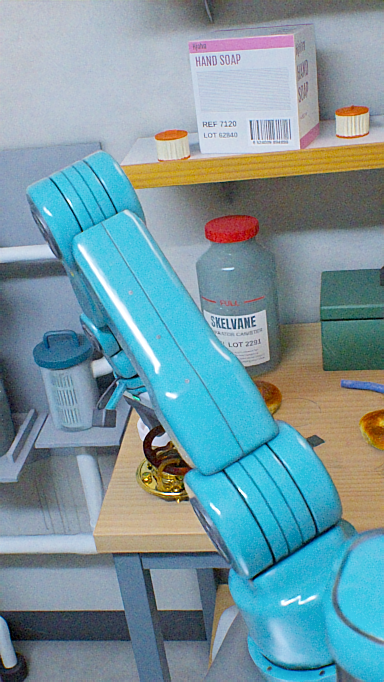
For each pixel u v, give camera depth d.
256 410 0.689
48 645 2.105
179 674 1.974
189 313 0.713
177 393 0.684
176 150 1.276
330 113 1.410
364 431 1.219
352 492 1.123
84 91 1.438
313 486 0.673
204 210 1.520
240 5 1.343
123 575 1.166
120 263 0.724
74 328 1.658
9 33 1.405
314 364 1.453
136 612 1.199
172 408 0.682
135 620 1.208
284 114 1.222
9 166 1.508
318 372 1.426
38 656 2.077
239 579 0.738
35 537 1.776
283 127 1.233
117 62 1.408
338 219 1.500
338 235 1.514
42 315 1.651
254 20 1.352
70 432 1.575
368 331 1.375
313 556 0.692
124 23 1.377
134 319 0.709
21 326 1.669
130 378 1.067
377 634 0.384
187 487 0.710
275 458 0.681
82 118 1.462
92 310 0.940
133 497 1.172
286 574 0.686
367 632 0.387
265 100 1.224
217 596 1.893
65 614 2.073
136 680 1.973
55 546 1.760
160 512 1.134
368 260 1.531
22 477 1.876
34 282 1.617
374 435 1.196
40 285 1.619
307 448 0.682
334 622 0.396
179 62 1.397
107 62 1.410
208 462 0.679
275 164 1.199
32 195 0.737
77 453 1.634
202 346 0.704
